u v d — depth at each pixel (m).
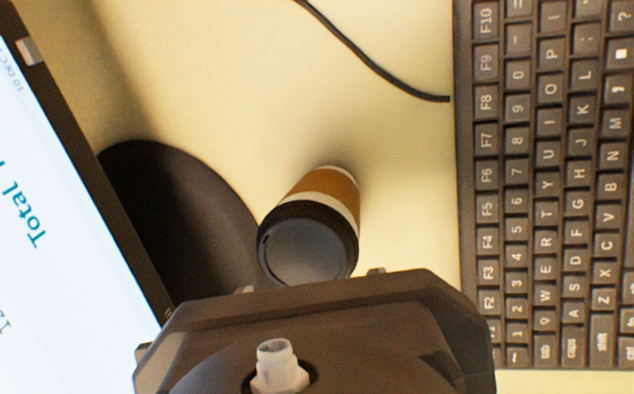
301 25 0.428
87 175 0.368
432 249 0.478
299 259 0.381
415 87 0.431
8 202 0.313
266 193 0.486
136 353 0.223
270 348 0.122
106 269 0.363
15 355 0.297
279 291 0.221
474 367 0.205
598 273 0.438
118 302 0.366
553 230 0.430
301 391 0.115
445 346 0.171
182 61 0.455
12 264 0.306
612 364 0.472
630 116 0.399
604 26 0.380
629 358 0.461
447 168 0.450
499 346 0.474
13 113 0.329
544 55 0.385
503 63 0.396
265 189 0.485
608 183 0.412
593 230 0.431
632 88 0.392
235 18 0.435
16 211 0.316
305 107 0.451
